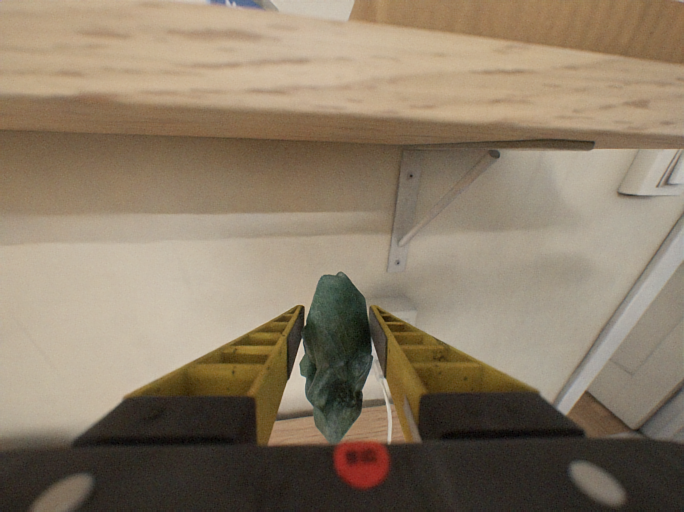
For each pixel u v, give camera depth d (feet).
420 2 0.235
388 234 0.920
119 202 0.719
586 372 1.583
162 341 0.968
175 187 0.726
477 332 1.272
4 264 0.742
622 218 1.082
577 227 1.062
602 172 0.955
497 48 0.176
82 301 0.838
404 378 0.250
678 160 0.882
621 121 0.218
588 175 0.950
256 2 0.343
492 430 0.168
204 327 0.971
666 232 1.172
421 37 0.165
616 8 0.266
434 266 1.026
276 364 0.270
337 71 0.166
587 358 1.547
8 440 1.069
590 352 1.529
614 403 3.686
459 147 0.496
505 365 1.458
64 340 0.893
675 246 1.167
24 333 0.855
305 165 0.760
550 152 0.879
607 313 1.394
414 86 0.178
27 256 0.743
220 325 0.980
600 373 3.855
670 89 0.212
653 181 0.921
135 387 1.052
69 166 0.659
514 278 1.138
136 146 0.664
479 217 0.954
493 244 1.026
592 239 1.109
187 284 0.875
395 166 0.808
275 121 0.222
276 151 0.728
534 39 0.266
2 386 0.938
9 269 0.751
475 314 1.206
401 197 0.848
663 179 0.916
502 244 1.034
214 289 0.902
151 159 0.684
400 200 0.852
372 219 0.881
